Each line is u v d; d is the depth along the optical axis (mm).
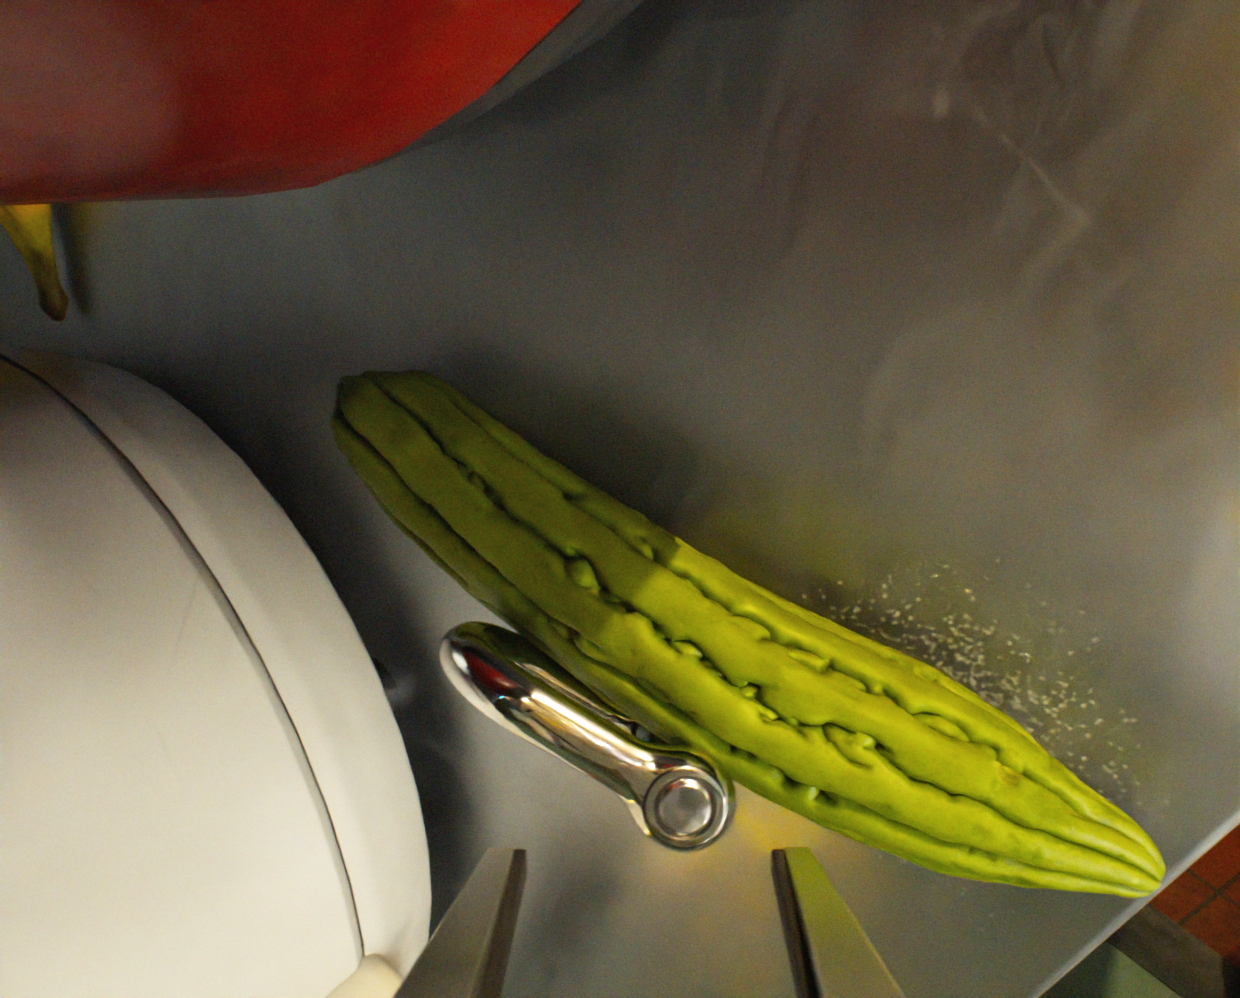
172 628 206
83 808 181
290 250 239
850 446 166
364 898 231
